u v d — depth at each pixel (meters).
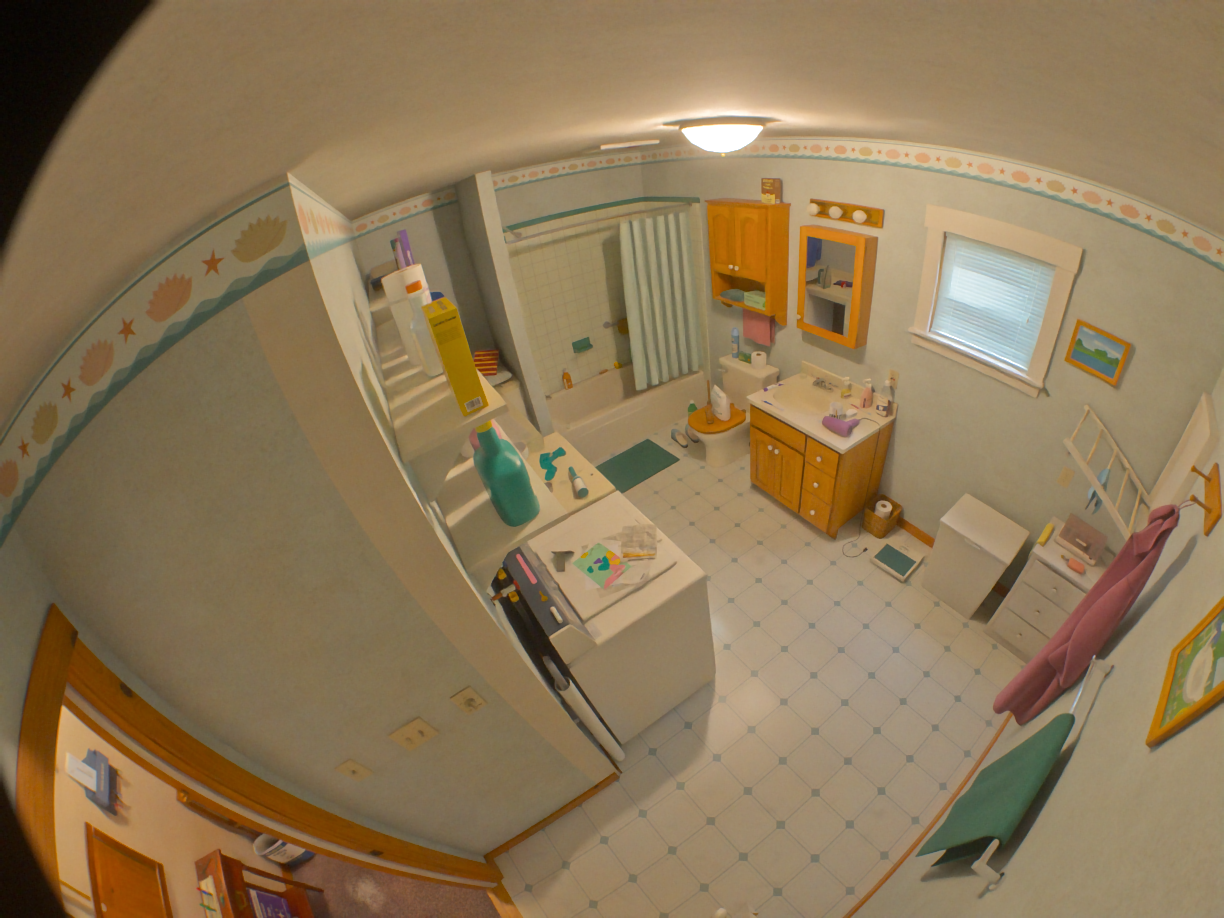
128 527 0.308
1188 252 0.980
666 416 4.121
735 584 2.850
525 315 3.413
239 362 0.399
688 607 1.802
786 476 3.028
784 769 2.004
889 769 1.955
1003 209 1.555
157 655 0.392
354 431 0.596
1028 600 2.083
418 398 0.949
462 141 0.704
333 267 0.659
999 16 0.154
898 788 1.878
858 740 2.083
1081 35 0.129
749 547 3.071
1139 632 0.950
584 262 3.485
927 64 0.335
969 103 0.504
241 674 0.567
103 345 0.183
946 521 2.338
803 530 3.165
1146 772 0.478
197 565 0.443
